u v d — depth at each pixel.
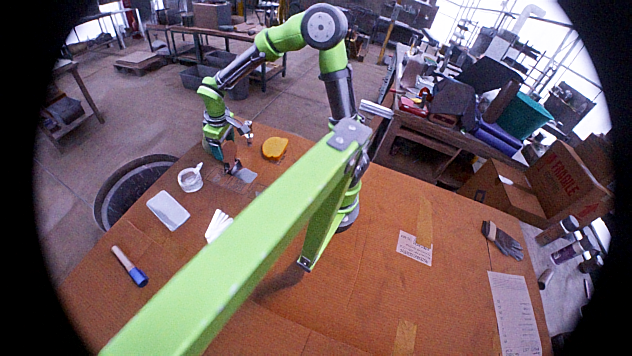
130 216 0.514
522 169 1.199
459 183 1.567
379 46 6.435
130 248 0.416
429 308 0.510
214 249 0.094
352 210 0.580
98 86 2.379
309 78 3.450
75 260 1.009
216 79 0.404
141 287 0.365
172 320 0.070
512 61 3.515
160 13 2.609
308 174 0.138
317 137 2.369
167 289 0.077
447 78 1.036
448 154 1.361
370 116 2.936
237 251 0.096
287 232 0.112
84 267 0.352
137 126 1.969
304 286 0.503
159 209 0.543
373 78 4.058
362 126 0.188
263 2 5.009
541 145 2.436
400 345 0.438
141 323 0.066
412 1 5.632
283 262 0.534
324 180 0.137
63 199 1.240
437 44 3.618
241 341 0.357
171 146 1.874
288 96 2.892
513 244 0.688
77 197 1.292
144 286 0.374
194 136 2.024
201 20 2.293
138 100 2.284
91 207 1.283
